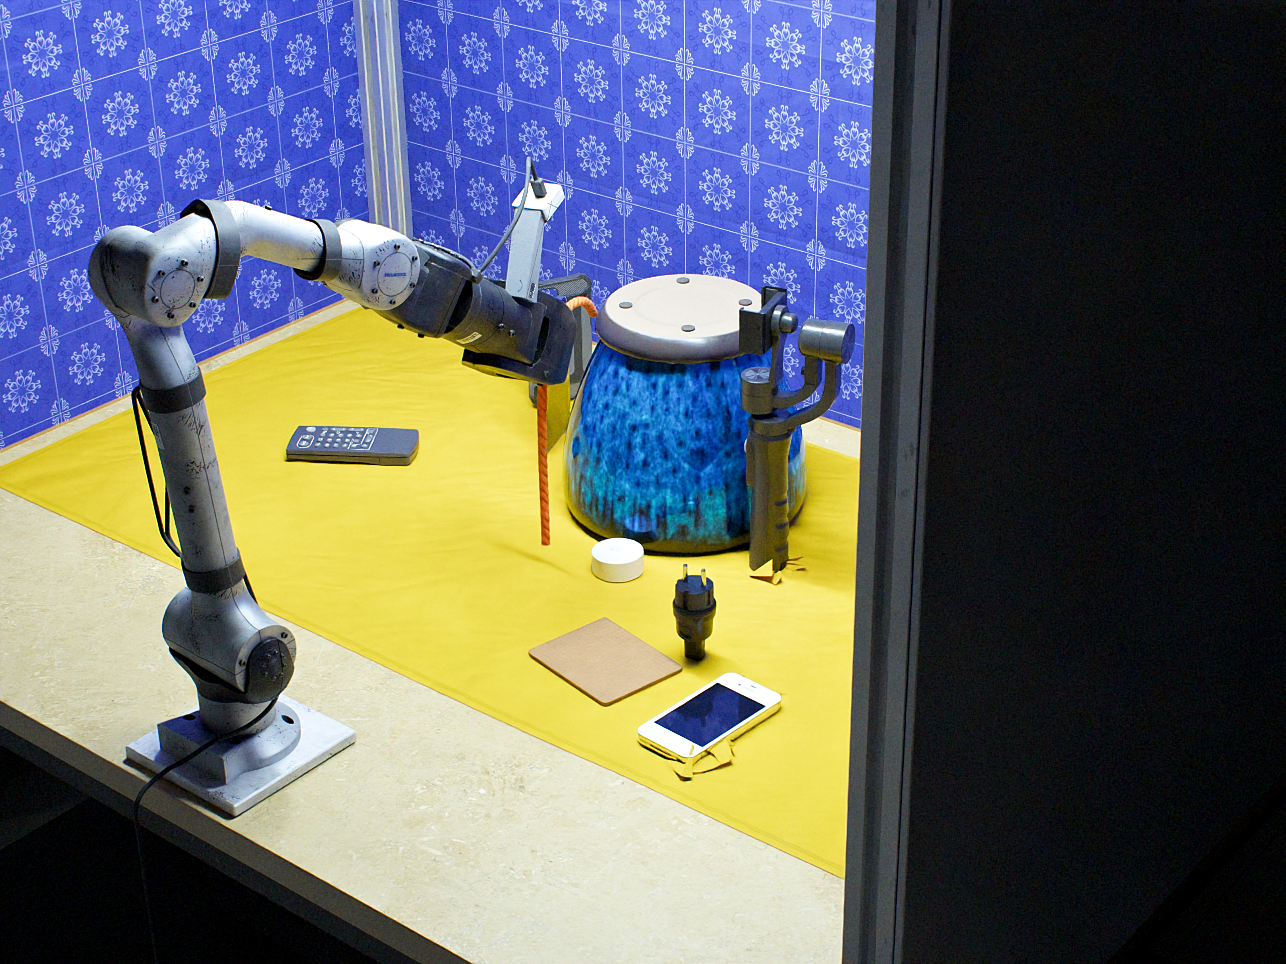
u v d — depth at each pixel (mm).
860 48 2302
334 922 1834
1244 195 1475
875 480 1261
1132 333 1398
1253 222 1501
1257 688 1791
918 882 1384
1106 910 1664
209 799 1892
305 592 2203
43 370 2499
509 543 2285
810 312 2480
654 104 2511
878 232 1193
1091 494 1420
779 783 1908
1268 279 1552
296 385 2628
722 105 2449
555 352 2104
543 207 2025
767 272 2498
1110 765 1584
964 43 1131
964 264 1199
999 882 1486
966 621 1330
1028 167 1225
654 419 2209
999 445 1296
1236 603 1693
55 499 2384
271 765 1922
